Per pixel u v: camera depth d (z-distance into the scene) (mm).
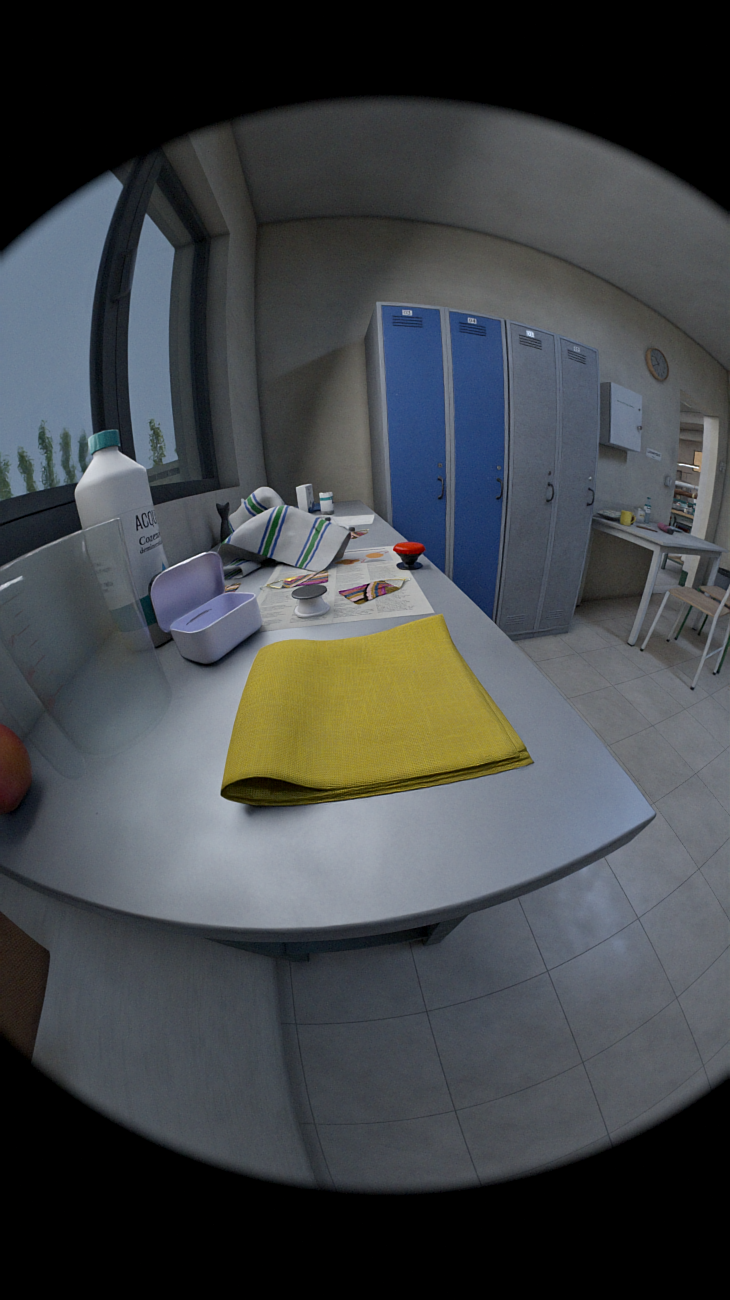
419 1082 234
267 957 503
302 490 1025
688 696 1256
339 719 189
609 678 1473
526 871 106
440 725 182
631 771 967
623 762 1012
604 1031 245
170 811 133
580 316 1115
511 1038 313
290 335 1101
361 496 1673
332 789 148
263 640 290
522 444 1235
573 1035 269
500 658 246
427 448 1200
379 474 1382
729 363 1026
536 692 208
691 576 2548
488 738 170
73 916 133
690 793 800
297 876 111
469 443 1209
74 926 126
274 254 756
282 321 1042
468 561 1518
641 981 331
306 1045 324
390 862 117
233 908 94
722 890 435
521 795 141
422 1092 205
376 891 106
